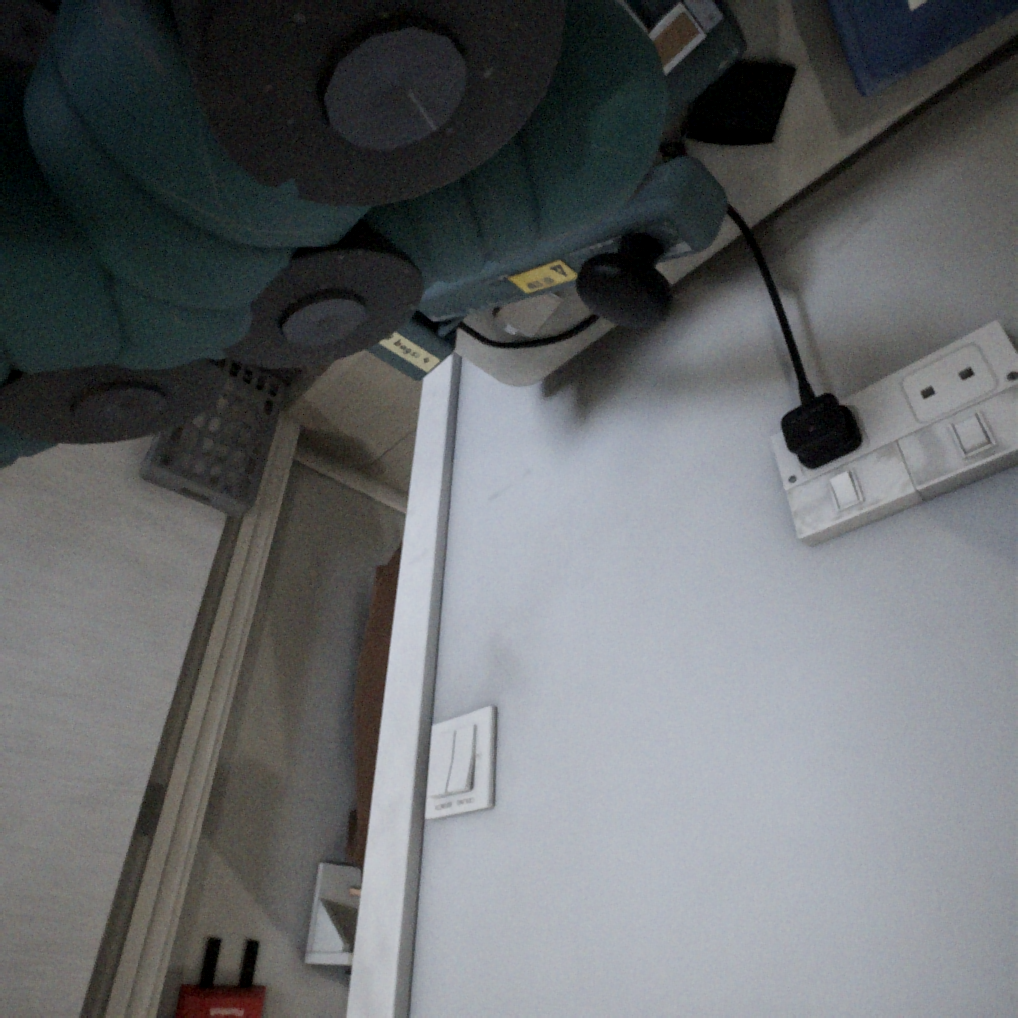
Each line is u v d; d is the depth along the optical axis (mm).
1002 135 458
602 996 423
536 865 504
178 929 1269
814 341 509
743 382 547
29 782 1105
